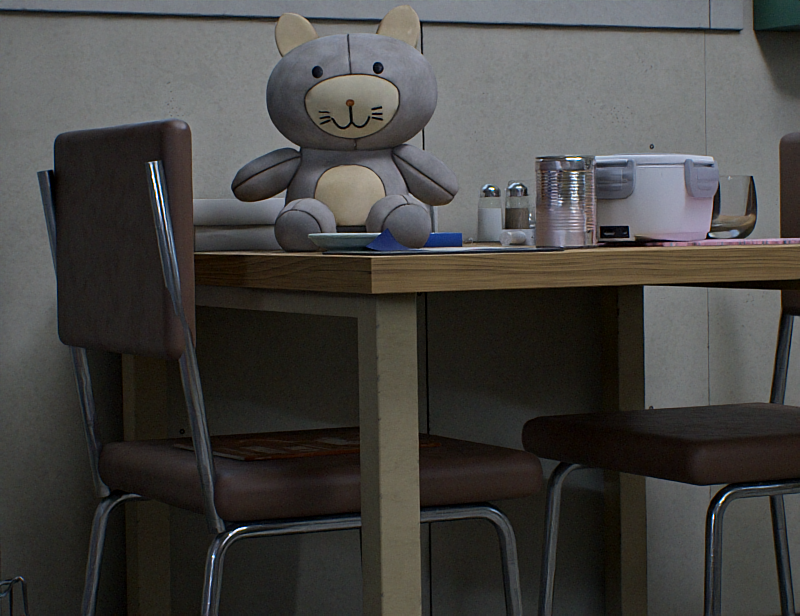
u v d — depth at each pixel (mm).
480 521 3486
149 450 2841
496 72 3479
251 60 3293
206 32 3260
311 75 2792
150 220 2586
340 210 2794
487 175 3477
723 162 3675
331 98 2786
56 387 3171
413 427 2462
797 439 2909
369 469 2466
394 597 2456
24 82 3139
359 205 2796
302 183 2817
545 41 3517
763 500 3728
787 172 3381
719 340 3680
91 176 2768
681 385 3649
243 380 3300
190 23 3249
